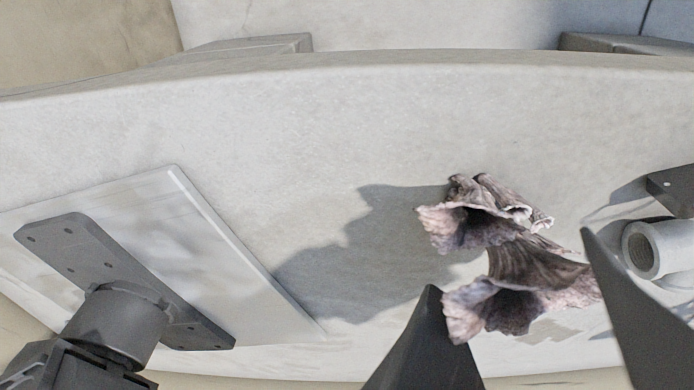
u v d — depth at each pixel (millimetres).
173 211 203
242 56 442
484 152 184
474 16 653
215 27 678
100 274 236
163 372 423
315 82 161
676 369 61
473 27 669
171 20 642
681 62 171
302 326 289
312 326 291
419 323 141
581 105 163
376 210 213
